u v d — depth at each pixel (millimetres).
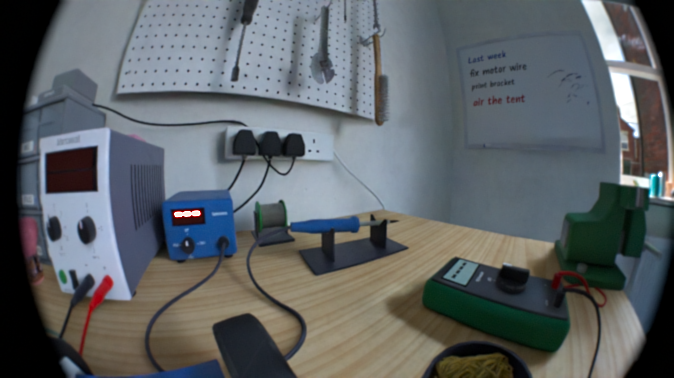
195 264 199
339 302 175
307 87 415
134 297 91
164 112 252
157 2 151
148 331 67
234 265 223
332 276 225
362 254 282
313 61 348
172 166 276
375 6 459
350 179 566
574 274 73
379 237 315
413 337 123
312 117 475
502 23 659
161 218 217
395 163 695
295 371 91
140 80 180
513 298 101
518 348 75
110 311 53
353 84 498
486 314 106
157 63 198
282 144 401
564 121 485
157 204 204
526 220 698
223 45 282
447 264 180
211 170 333
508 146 740
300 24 382
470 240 321
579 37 269
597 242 90
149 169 174
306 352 110
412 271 233
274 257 264
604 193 100
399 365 97
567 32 325
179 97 270
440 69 947
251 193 392
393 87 671
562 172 526
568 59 381
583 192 418
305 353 109
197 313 119
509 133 760
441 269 172
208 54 266
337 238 361
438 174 936
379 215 546
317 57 352
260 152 353
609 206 78
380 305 169
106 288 53
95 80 106
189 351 77
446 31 981
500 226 823
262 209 317
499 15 656
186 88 250
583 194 418
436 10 975
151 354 51
